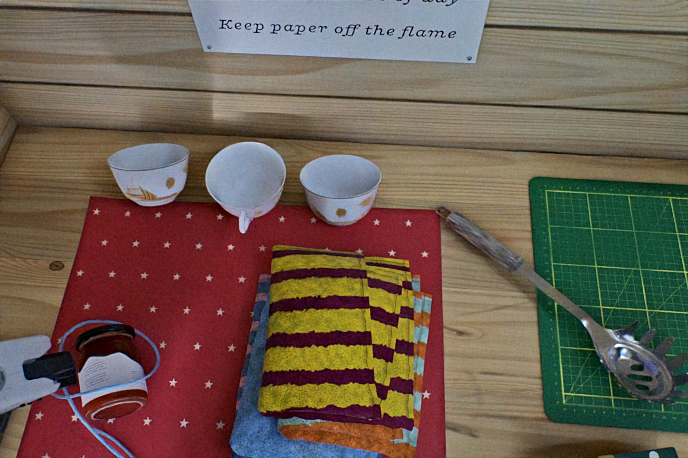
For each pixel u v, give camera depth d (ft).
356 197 2.184
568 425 2.028
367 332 1.998
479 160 2.547
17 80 2.450
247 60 2.233
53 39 2.223
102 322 2.100
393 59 2.149
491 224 2.400
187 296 2.289
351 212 2.238
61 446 2.041
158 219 2.452
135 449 2.030
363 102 2.387
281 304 2.048
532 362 2.132
